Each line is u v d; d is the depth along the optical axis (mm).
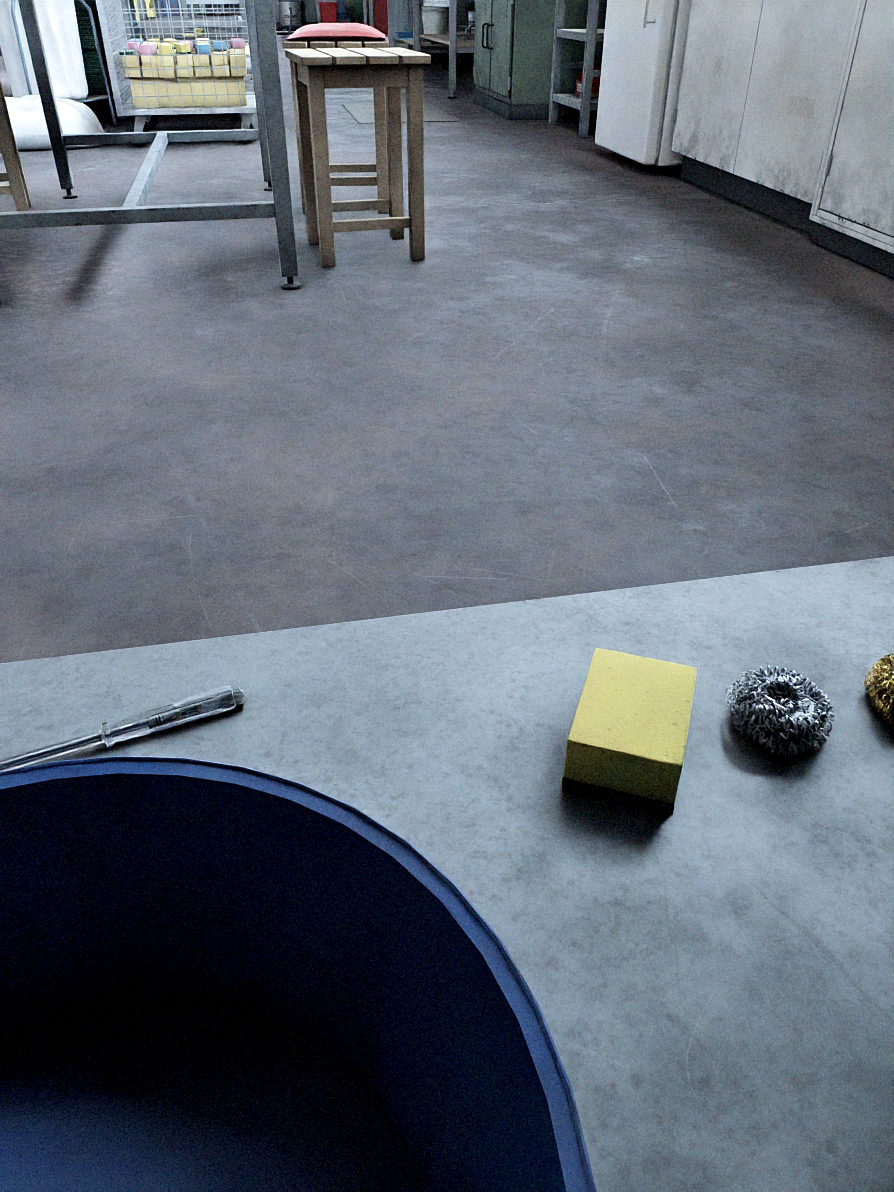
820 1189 342
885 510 1193
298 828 355
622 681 532
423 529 1143
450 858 472
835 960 423
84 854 374
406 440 1365
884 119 2084
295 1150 348
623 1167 348
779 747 531
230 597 1015
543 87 4568
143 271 2156
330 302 1951
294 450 1333
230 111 3749
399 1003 341
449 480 1256
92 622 974
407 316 1872
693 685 529
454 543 1115
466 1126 306
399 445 1350
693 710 570
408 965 334
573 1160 244
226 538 1122
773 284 2095
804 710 530
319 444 1351
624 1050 387
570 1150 246
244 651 617
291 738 546
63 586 1031
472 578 1050
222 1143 350
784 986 412
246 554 1091
